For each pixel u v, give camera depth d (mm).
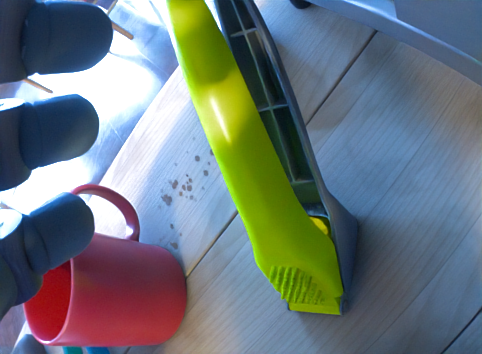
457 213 171
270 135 182
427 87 197
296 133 178
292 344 206
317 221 184
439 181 182
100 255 210
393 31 192
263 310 224
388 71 215
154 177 315
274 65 152
